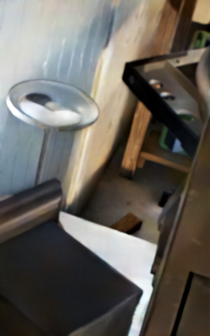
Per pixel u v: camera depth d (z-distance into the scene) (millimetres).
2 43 1218
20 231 656
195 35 2755
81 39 1723
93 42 1851
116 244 1027
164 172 2824
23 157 1579
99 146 2446
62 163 1978
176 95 1656
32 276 622
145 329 341
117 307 615
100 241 1025
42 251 645
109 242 1027
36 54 1421
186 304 340
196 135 1499
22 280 617
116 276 638
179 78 1692
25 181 1663
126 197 2669
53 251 647
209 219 339
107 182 2713
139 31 2446
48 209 669
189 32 2917
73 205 2252
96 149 2412
